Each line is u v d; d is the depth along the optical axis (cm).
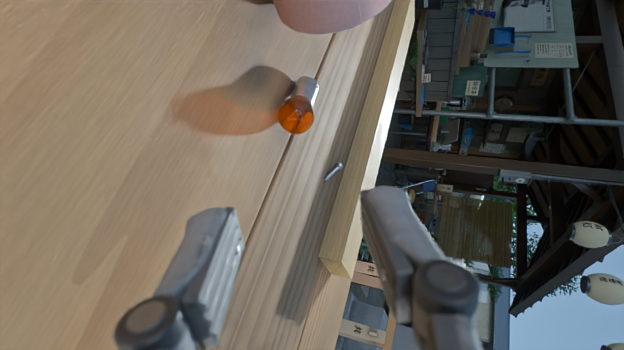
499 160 280.1
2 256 8.5
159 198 13.1
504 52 304.5
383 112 41.8
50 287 9.7
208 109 15.1
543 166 268.2
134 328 5.9
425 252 7.0
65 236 9.9
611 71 301.3
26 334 9.3
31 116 8.7
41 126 9.0
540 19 323.5
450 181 676.9
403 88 299.2
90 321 11.0
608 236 214.9
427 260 6.8
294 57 22.4
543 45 305.9
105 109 10.6
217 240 8.3
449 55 256.5
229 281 8.4
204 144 15.1
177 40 12.9
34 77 8.7
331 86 29.8
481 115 288.6
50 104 9.1
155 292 6.9
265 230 21.6
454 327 5.4
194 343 6.7
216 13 14.8
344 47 31.8
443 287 6.0
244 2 16.6
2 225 8.4
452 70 266.4
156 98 12.4
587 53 415.9
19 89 8.4
